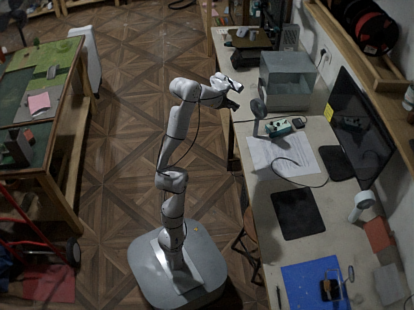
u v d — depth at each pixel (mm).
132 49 3480
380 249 1136
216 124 2742
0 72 2099
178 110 1071
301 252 1254
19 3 2272
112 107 2892
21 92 1916
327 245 1267
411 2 933
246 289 1896
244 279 1938
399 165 1221
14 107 1825
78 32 2663
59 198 1770
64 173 2172
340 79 1403
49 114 1738
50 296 1814
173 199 1229
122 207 2261
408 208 1159
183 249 1746
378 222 1189
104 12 4155
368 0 1066
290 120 1706
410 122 927
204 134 2674
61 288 1857
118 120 2787
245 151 1578
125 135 2678
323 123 1694
